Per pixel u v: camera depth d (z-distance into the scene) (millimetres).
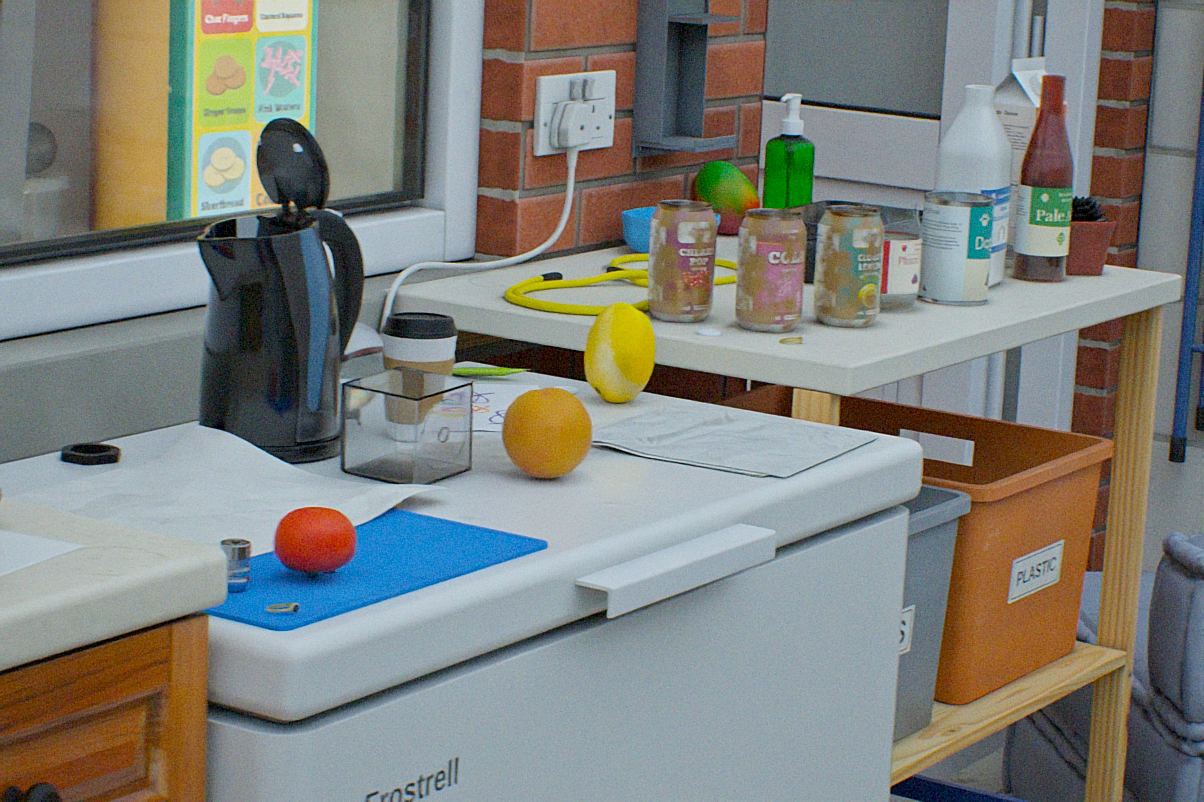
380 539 2248
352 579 2132
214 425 2497
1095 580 4164
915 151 4681
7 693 1834
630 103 3414
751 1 3606
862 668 2677
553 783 2272
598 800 2331
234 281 2469
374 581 2130
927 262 3141
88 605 1870
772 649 2531
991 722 3207
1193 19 4591
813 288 3200
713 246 2951
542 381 2889
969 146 3209
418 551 2218
